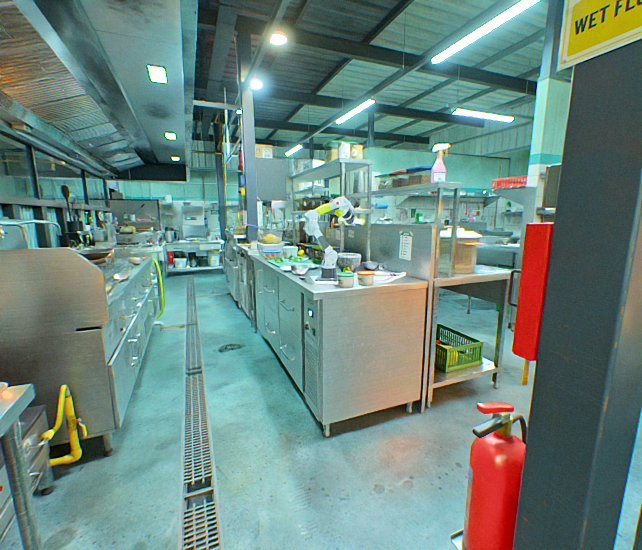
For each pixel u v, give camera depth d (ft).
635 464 5.325
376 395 6.194
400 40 14.425
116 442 5.902
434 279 6.355
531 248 2.311
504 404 2.856
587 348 2.040
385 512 4.483
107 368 5.233
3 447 2.607
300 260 8.563
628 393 2.052
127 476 5.126
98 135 14.358
